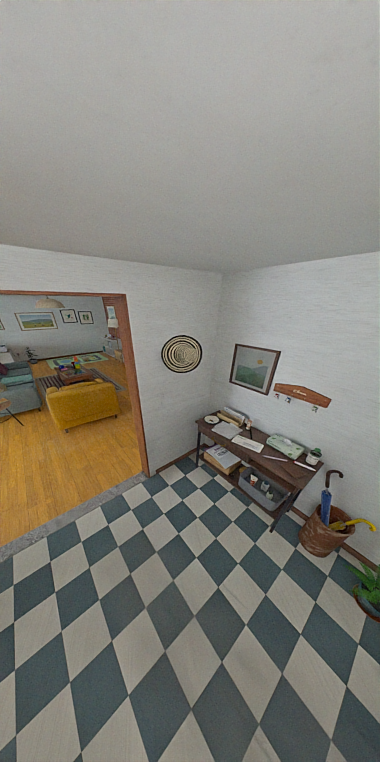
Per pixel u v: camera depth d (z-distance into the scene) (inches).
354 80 7.64
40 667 37.79
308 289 41.92
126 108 8.75
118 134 10.09
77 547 56.37
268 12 5.86
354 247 30.35
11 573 50.93
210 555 54.61
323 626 42.62
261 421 63.82
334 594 47.30
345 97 8.27
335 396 44.85
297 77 7.54
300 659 38.66
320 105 8.61
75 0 5.63
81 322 249.39
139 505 68.11
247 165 12.35
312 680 36.50
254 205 17.39
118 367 214.96
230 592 47.62
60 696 35.00
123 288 41.95
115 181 13.98
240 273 52.35
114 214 19.17
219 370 70.72
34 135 10.16
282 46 6.63
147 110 8.84
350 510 51.13
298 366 48.93
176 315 53.29
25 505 68.07
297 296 43.94
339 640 40.85
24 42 6.54
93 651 39.53
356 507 49.68
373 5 5.72
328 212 18.71
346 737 31.71
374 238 26.15
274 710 33.81
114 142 10.60
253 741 31.42
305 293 42.58
